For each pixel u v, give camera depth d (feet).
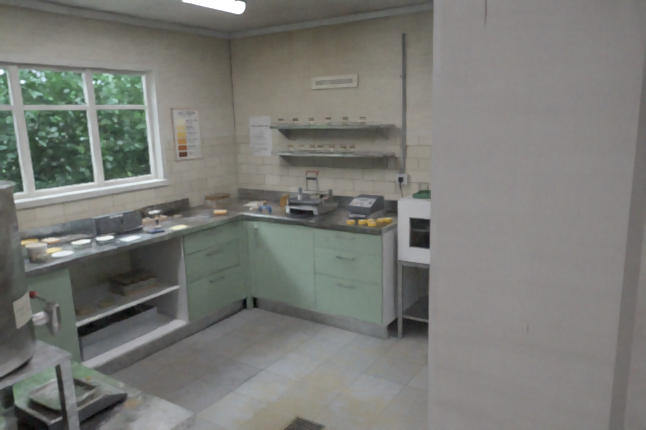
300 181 15.272
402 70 12.758
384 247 11.696
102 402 5.048
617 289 0.374
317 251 12.699
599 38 0.351
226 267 13.458
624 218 0.363
